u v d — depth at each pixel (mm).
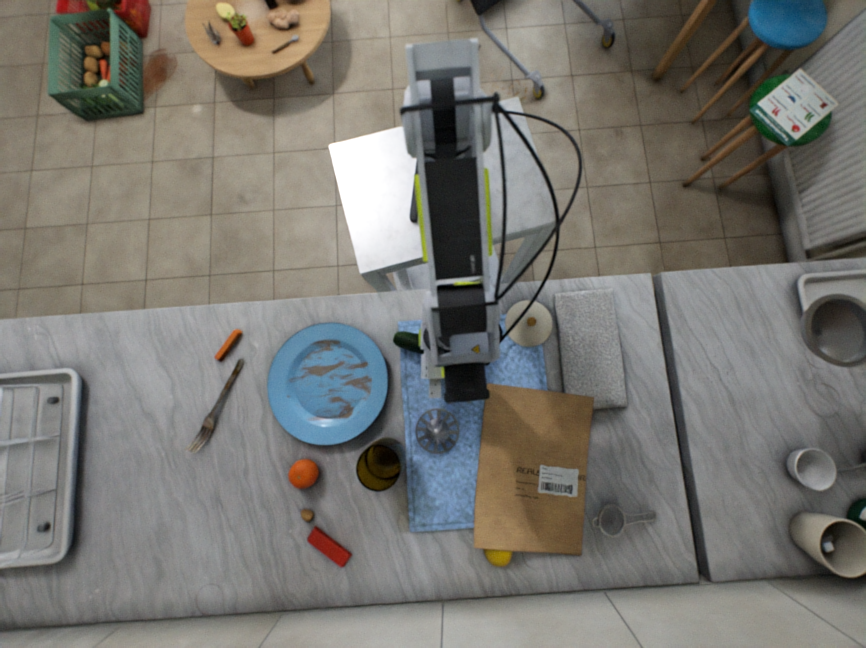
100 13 1630
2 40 1800
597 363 619
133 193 1667
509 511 587
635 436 610
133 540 599
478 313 330
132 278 1607
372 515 599
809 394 616
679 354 629
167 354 644
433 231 315
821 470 583
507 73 1728
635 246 1591
